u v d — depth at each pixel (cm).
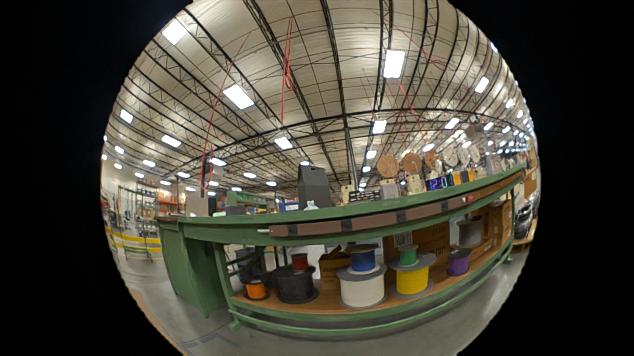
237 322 66.8
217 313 74.6
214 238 66.8
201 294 75.4
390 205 51.0
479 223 69.0
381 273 68.1
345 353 44.0
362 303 63.8
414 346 30.3
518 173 31.1
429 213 47.7
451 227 273.6
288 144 872.5
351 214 53.2
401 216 49.8
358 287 66.8
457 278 51.9
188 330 28.3
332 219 57.8
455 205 45.4
